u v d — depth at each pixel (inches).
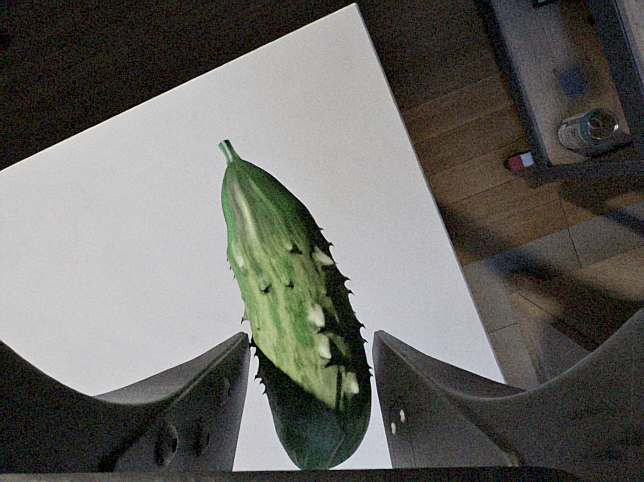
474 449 2.46
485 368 10.91
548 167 34.58
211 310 11.22
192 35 42.22
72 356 11.65
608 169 26.56
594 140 31.09
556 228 42.17
